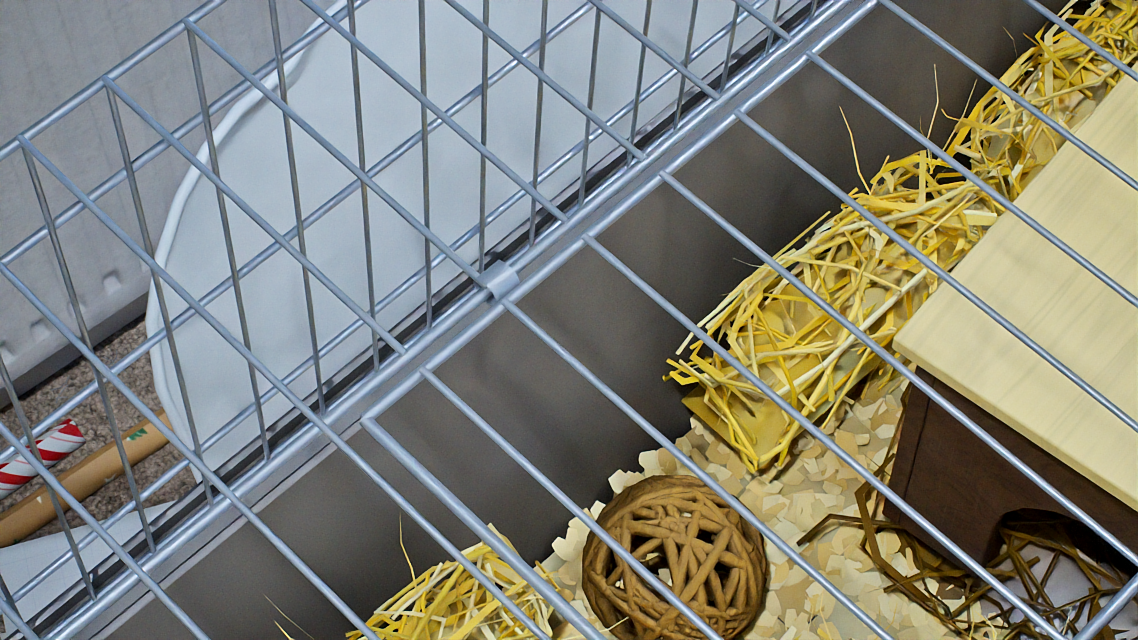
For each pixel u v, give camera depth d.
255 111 1.016
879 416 1.036
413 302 1.151
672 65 0.598
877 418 1.035
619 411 0.992
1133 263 0.859
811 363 0.966
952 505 0.922
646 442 1.019
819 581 0.518
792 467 1.018
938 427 0.884
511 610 0.515
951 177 1.096
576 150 0.877
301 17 1.663
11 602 0.774
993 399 0.828
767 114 0.963
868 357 0.989
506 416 0.935
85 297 1.718
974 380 0.833
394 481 0.904
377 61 0.599
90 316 1.737
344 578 0.911
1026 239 0.865
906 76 1.025
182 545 0.527
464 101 0.772
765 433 0.974
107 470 1.810
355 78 0.698
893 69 1.014
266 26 1.639
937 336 0.843
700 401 0.999
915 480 0.928
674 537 0.928
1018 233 0.867
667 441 0.538
